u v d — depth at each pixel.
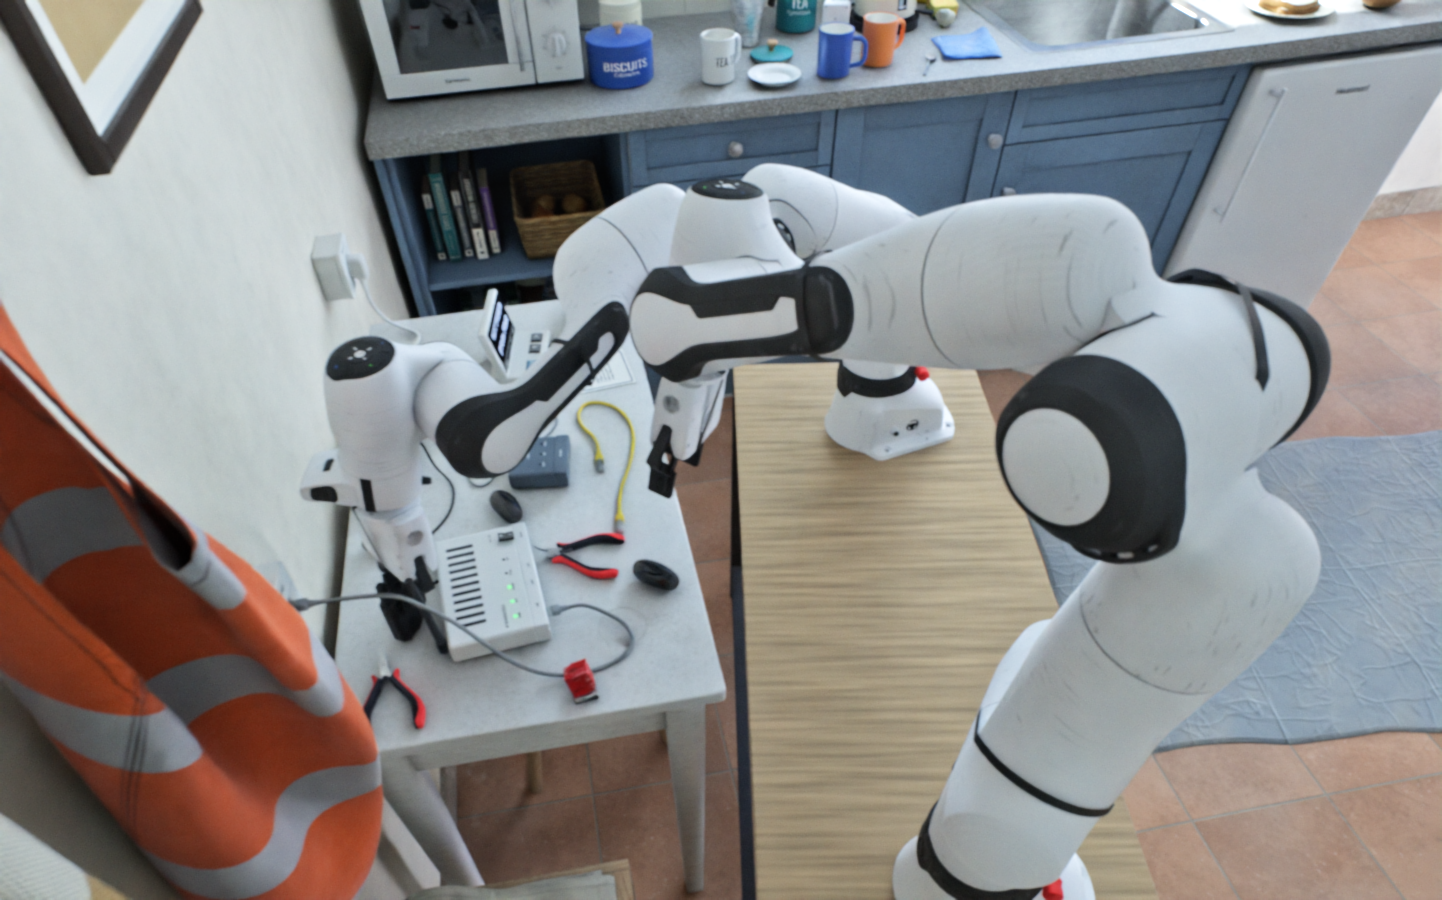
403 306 2.175
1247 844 1.699
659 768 1.853
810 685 1.166
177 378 0.862
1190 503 0.460
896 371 1.368
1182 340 0.459
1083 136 2.174
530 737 1.152
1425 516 2.256
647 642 1.134
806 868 1.001
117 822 0.647
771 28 2.226
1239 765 1.810
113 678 0.486
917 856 0.914
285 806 0.722
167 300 0.868
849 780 1.073
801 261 0.782
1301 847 1.691
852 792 1.062
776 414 1.542
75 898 0.438
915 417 1.443
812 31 2.201
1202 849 1.695
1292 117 2.194
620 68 1.952
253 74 1.260
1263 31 2.088
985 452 1.459
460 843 1.390
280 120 1.359
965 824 0.655
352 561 1.246
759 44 2.152
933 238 0.555
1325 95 2.166
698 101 1.928
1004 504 1.377
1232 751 1.832
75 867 0.456
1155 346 0.457
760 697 1.156
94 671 0.478
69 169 0.727
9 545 0.458
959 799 0.669
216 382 0.956
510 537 1.207
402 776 1.139
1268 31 2.086
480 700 1.083
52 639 0.458
